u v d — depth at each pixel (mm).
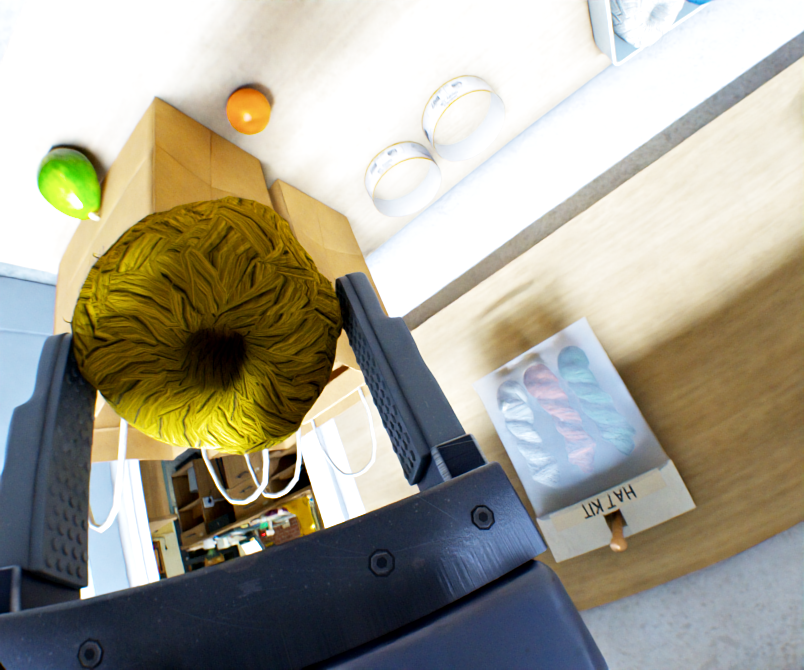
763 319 309
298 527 6119
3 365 1008
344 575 58
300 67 313
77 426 89
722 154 345
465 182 540
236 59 283
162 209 225
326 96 349
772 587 273
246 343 119
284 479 3058
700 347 339
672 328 357
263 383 115
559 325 422
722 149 345
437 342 506
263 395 116
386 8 293
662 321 363
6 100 214
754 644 268
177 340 100
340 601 55
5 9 554
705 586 309
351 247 474
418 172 492
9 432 74
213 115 317
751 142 328
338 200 479
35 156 262
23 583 53
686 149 367
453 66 371
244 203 115
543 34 368
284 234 118
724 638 286
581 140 454
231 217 96
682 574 311
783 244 304
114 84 252
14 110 223
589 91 455
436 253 549
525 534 65
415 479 98
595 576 356
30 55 200
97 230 287
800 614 251
